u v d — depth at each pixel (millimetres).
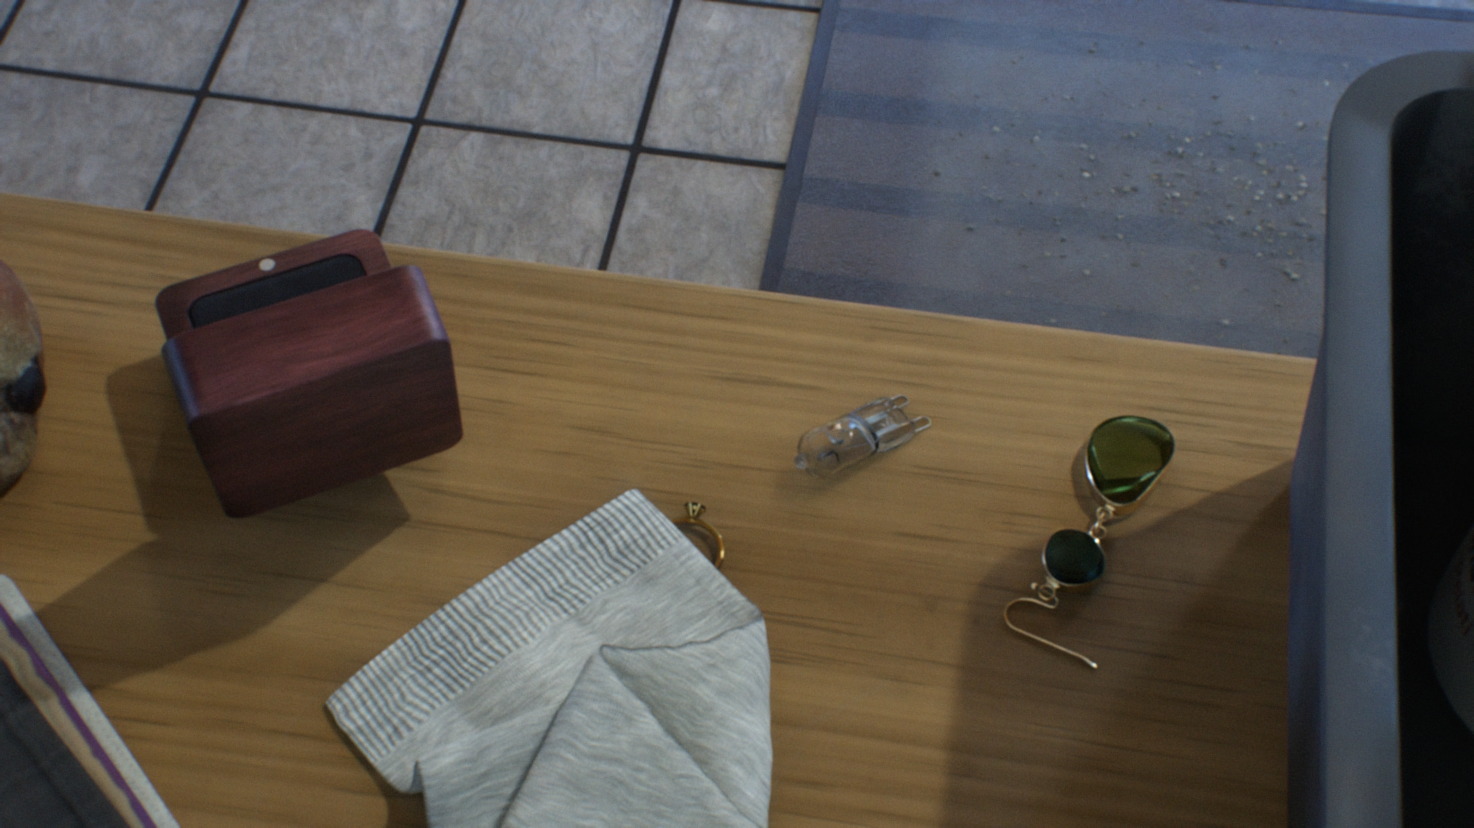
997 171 1787
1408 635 481
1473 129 433
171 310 521
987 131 1816
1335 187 411
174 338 443
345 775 470
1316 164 1783
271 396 439
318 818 464
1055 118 1824
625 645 486
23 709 477
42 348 527
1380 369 384
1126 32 1886
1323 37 1875
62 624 495
